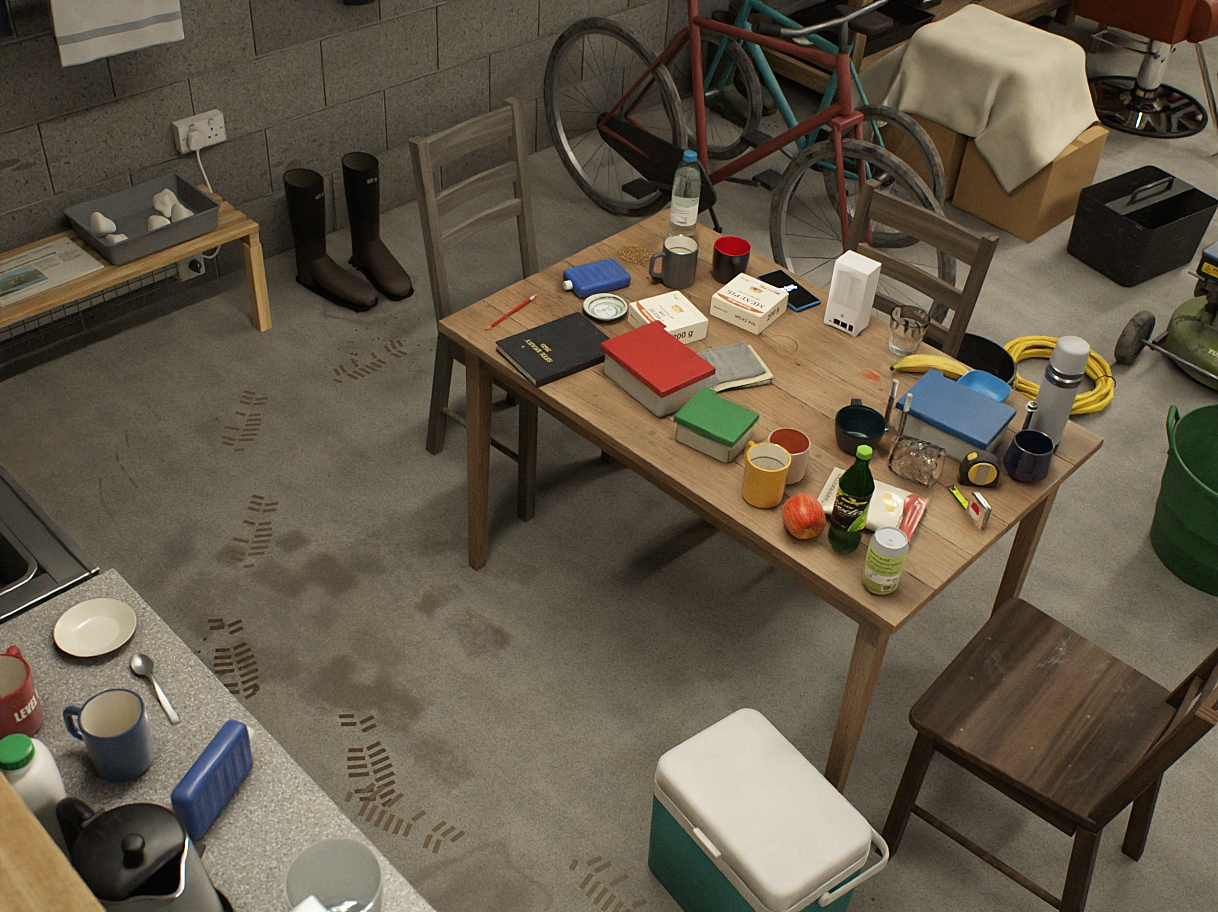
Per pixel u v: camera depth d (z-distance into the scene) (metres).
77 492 3.453
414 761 2.889
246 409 3.754
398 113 4.425
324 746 2.903
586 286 2.955
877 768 2.959
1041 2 6.034
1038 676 2.599
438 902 2.639
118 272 3.592
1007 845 2.830
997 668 2.607
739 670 3.148
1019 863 2.798
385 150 4.465
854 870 2.459
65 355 3.884
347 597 3.239
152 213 3.824
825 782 2.508
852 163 4.633
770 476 2.425
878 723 3.056
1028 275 4.586
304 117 4.160
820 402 2.740
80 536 3.334
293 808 1.727
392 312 4.161
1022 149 4.561
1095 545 3.565
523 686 3.067
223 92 3.906
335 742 2.913
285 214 4.298
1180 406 4.068
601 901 2.665
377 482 3.560
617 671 3.120
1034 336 4.167
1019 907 2.719
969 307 3.137
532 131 4.931
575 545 3.430
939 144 4.806
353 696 3.012
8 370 3.814
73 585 2.012
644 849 2.762
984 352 3.862
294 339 4.019
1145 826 2.756
